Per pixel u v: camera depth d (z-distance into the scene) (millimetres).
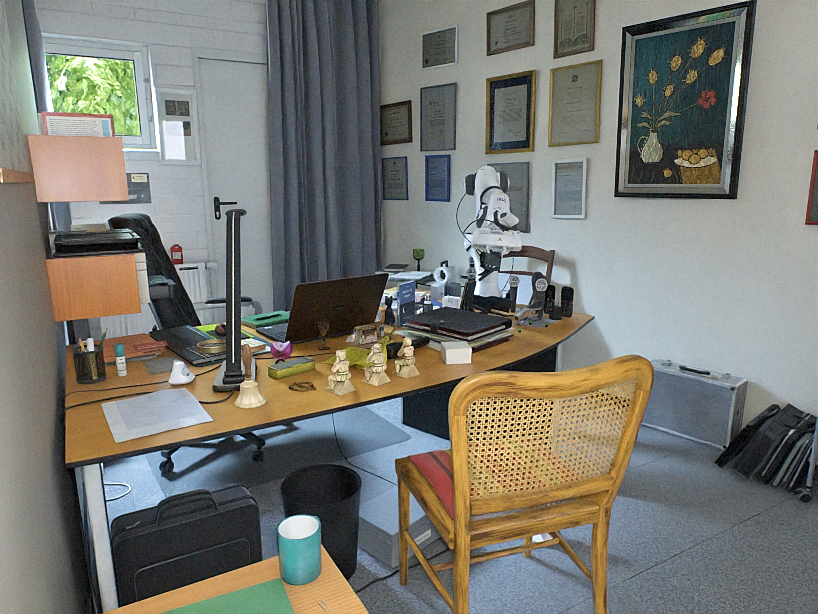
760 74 2611
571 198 3413
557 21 3299
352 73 4294
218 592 1012
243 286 4416
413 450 2841
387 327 2267
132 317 3930
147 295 2089
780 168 2609
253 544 1839
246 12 4042
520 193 3679
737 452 2655
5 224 951
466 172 4004
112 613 964
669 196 2955
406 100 4339
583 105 3266
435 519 1518
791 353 2687
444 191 4176
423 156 4294
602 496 1533
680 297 3031
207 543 1761
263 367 1790
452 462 1324
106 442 1282
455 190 4106
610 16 3084
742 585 1887
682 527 2202
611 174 3214
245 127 4200
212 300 3085
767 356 2764
